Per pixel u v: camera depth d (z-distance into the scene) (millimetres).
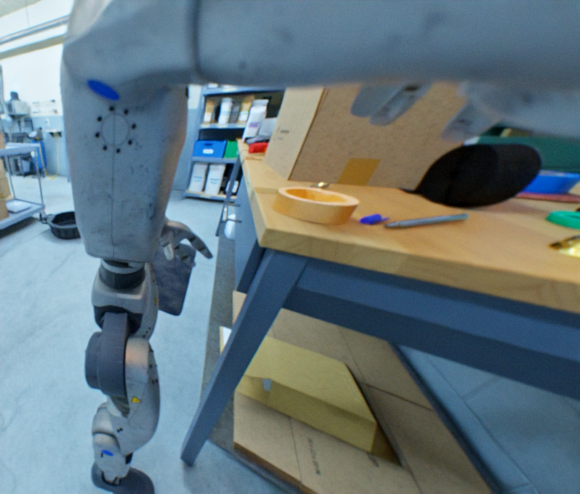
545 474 492
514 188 284
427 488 511
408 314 250
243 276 372
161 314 1219
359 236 254
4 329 1148
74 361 985
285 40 68
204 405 507
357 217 303
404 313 251
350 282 266
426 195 363
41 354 1018
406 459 555
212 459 690
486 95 68
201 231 2143
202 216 2486
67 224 2350
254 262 353
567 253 212
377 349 822
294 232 267
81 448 719
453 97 352
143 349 327
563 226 267
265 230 283
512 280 195
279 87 84
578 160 458
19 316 1225
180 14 80
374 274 251
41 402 841
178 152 226
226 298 1116
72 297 1352
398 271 232
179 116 197
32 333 1122
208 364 812
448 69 55
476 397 631
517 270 193
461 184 319
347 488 513
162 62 101
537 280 188
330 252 256
